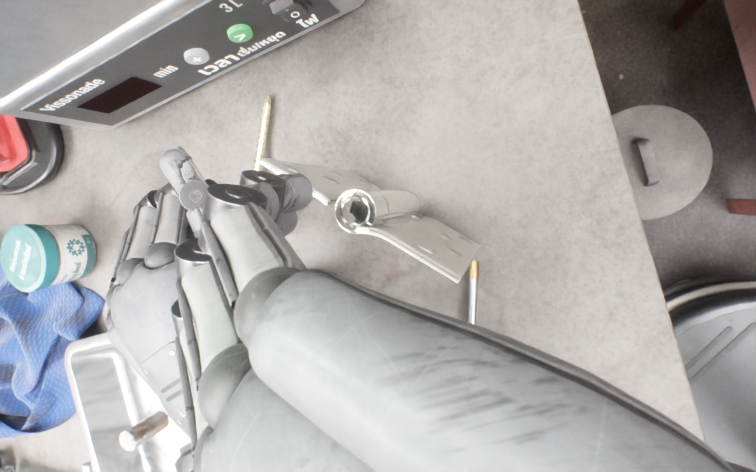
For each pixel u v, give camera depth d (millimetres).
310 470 55
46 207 423
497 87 272
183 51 273
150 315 197
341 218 191
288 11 254
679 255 976
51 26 218
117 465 381
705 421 761
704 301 769
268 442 59
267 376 58
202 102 349
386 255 306
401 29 289
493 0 268
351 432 51
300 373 54
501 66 270
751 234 928
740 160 924
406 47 289
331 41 307
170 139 364
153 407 392
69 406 432
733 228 938
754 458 741
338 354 52
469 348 51
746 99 911
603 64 996
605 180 255
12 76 251
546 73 261
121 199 388
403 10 288
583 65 254
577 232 263
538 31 261
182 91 331
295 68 318
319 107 314
